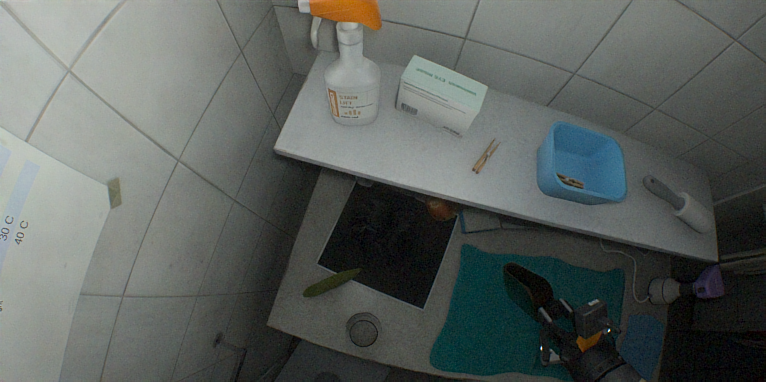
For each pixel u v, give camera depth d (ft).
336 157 1.515
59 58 0.537
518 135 1.529
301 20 1.639
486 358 2.123
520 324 2.228
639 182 1.362
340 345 2.274
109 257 0.852
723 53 0.695
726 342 3.314
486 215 2.560
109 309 0.852
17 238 0.476
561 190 1.220
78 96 0.634
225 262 1.813
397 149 1.521
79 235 0.706
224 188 1.624
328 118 1.613
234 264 1.953
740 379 2.749
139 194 0.979
